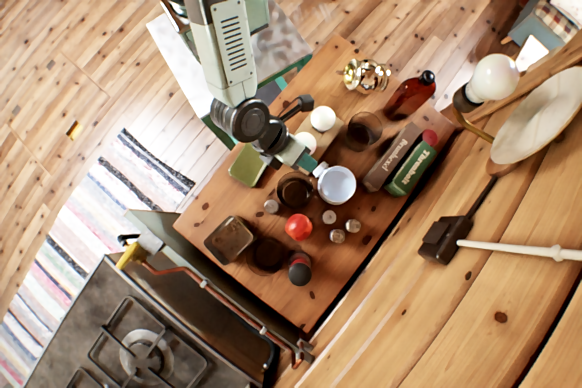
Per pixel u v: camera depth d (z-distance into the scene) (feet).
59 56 5.062
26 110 4.901
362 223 2.540
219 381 2.141
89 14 5.198
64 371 2.028
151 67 5.183
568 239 0.784
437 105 5.514
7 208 4.685
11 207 4.701
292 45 2.989
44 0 5.153
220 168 2.497
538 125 1.100
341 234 2.323
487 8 5.882
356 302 2.119
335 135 2.510
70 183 4.854
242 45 1.175
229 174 2.498
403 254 1.977
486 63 1.079
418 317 1.275
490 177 1.552
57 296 4.609
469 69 5.659
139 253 2.067
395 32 5.613
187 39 2.273
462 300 1.083
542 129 1.070
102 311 2.119
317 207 2.525
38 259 4.642
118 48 5.172
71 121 4.963
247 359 2.392
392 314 1.514
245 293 2.574
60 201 4.805
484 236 1.242
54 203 4.791
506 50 5.797
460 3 5.829
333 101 2.627
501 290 0.924
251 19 2.517
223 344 2.347
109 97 5.066
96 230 4.802
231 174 2.441
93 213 4.826
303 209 2.515
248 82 1.303
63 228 4.748
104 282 2.146
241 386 2.150
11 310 4.476
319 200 2.532
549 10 4.541
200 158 5.090
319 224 2.513
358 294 2.204
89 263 4.732
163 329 2.053
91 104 5.026
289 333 2.413
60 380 2.014
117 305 2.136
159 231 2.356
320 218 2.518
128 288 2.159
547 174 1.084
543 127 1.068
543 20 4.617
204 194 2.466
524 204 1.114
